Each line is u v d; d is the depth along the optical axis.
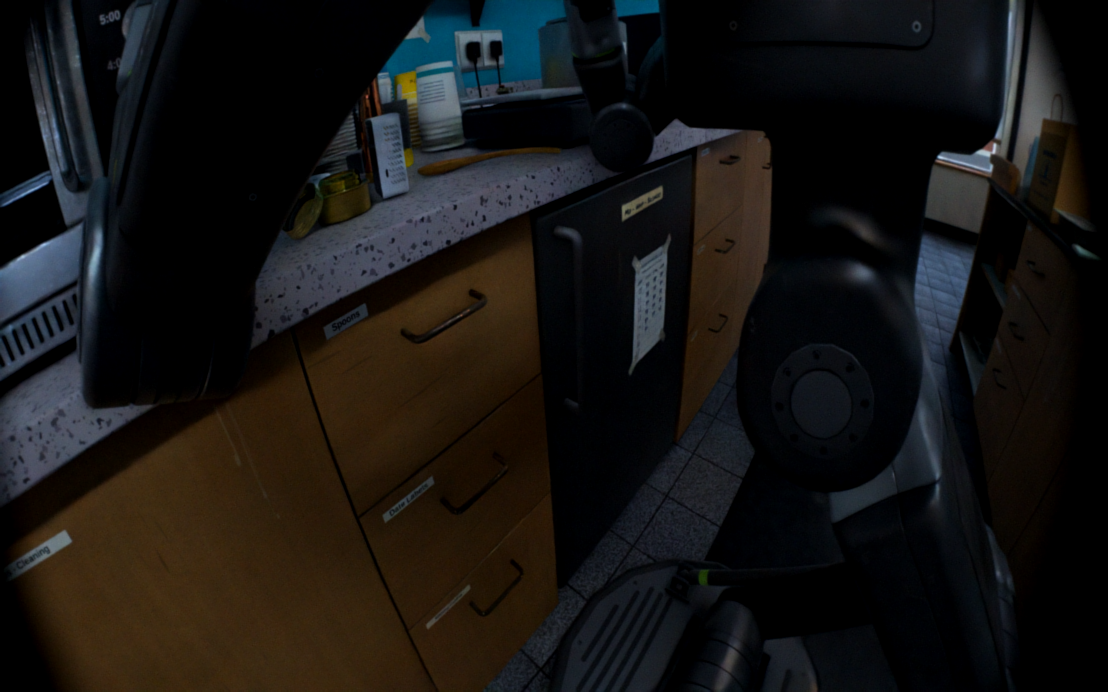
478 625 0.691
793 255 0.207
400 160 0.507
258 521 0.358
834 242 0.195
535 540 0.766
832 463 0.211
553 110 0.625
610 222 0.725
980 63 0.092
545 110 0.636
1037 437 0.624
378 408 0.450
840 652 0.755
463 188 0.487
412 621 0.560
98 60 0.214
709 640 0.562
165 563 0.283
